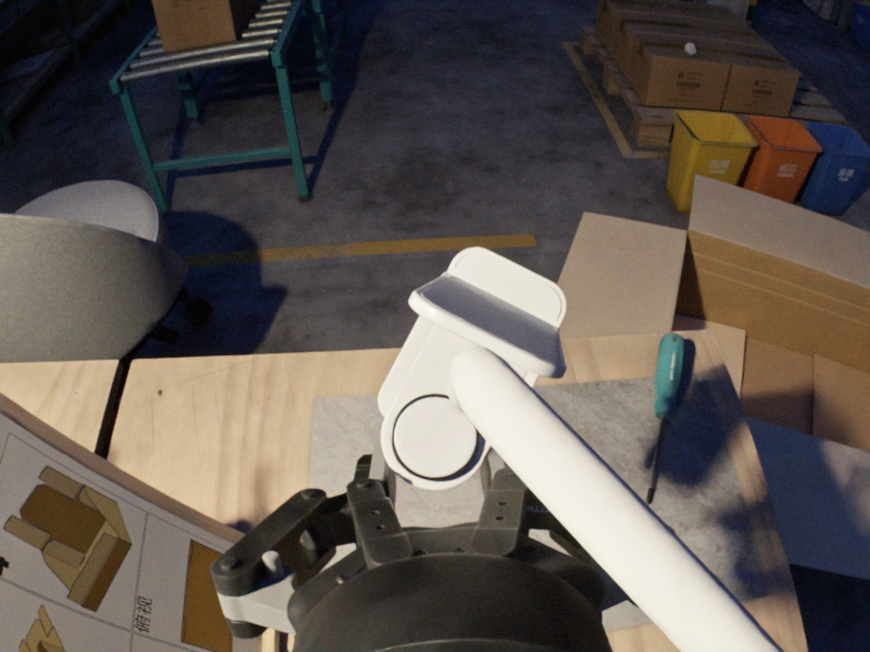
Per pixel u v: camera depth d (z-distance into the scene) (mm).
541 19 3303
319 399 651
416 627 98
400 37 3130
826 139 2000
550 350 250
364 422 631
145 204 1246
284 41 1743
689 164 1909
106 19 3982
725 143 1816
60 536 342
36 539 323
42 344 921
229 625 160
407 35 3147
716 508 545
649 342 690
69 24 3096
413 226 2054
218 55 1694
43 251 814
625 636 471
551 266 1913
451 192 2171
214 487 582
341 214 2109
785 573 490
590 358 678
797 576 1198
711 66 2169
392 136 2432
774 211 1585
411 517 560
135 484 426
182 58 1759
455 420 229
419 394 234
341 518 203
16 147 2685
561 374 230
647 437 606
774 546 511
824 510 1005
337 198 2170
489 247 1975
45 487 348
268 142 2450
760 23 3541
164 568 414
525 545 166
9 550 300
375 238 2020
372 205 2136
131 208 1231
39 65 2943
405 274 1906
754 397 1549
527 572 118
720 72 2187
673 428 611
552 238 1999
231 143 2466
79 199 1252
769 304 1574
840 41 3523
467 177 2229
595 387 650
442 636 95
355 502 188
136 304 1055
